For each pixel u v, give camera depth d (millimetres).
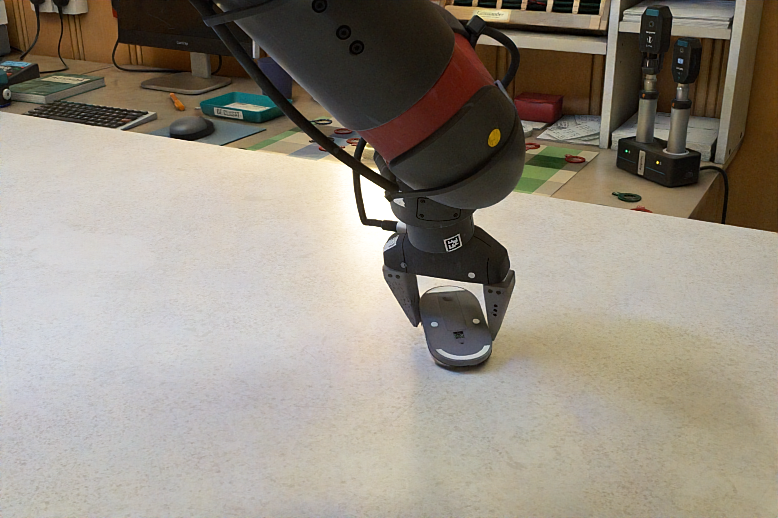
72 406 804
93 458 734
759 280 1031
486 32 707
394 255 848
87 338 918
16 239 1160
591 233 1164
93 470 719
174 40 2305
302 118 555
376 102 534
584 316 954
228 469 719
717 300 986
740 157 1912
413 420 780
